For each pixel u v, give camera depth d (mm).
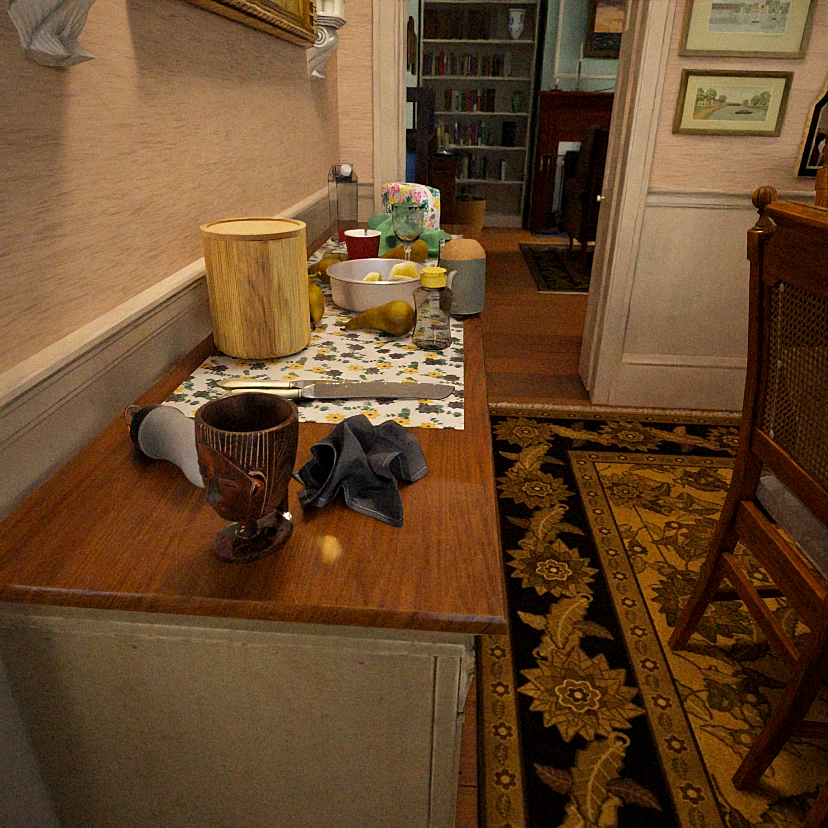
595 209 4945
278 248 956
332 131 2286
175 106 1022
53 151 718
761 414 1218
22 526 618
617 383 2734
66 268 754
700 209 2436
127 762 680
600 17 5907
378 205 2494
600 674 1436
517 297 4341
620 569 1768
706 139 2333
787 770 1225
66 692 640
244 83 1341
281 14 1491
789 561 1143
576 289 4532
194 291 1099
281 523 610
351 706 619
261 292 970
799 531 1170
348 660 594
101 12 798
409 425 827
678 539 1896
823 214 900
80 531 613
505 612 528
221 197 1242
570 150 6387
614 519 1984
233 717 638
